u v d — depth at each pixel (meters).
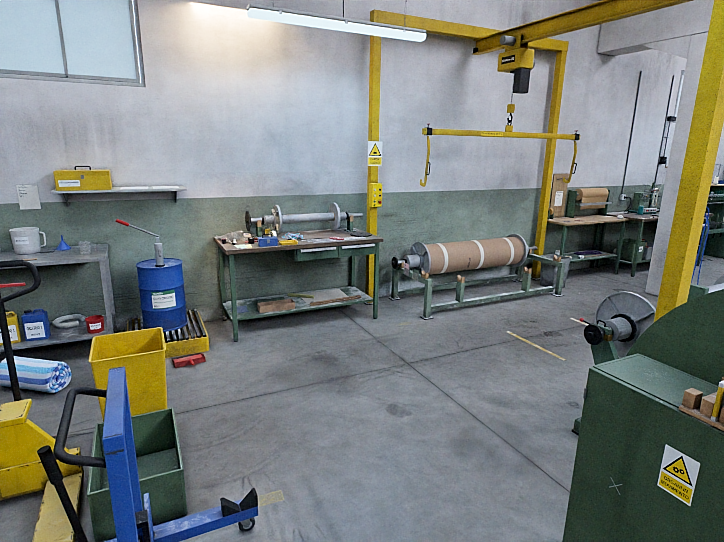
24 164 3.884
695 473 1.355
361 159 5.237
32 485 2.393
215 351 4.168
